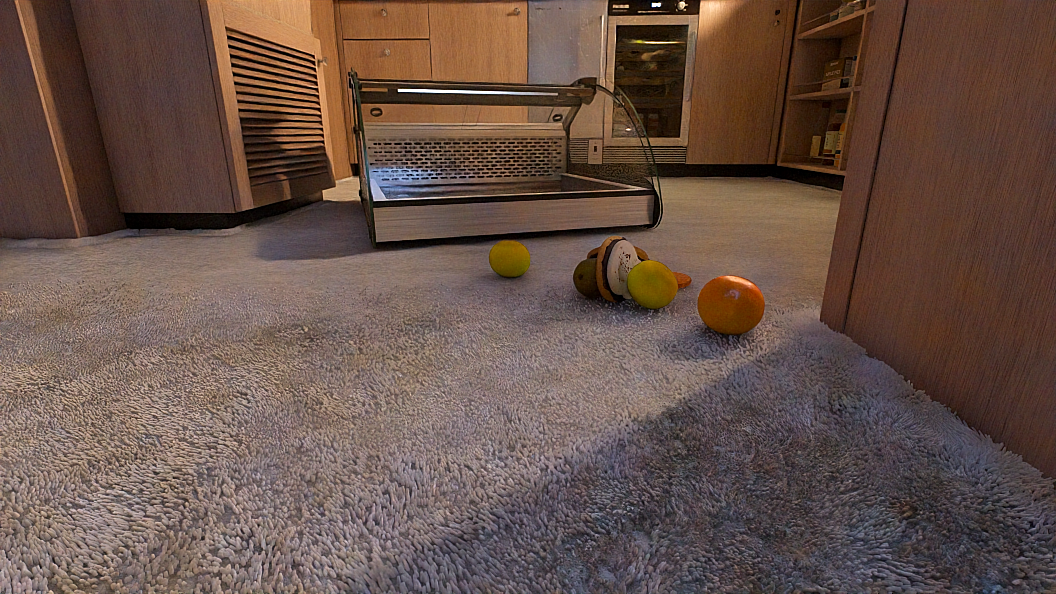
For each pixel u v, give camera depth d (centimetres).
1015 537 32.5
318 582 29.3
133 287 85.3
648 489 36.6
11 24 105.9
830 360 58.1
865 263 59.3
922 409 47.0
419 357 58.5
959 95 45.9
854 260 60.8
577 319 70.8
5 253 109.1
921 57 50.7
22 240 117.6
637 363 57.0
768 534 33.0
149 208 130.5
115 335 65.0
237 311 74.0
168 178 128.0
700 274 93.1
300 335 65.3
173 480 37.7
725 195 207.6
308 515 34.3
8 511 34.6
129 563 30.8
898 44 53.8
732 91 263.6
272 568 30.3
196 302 77.8
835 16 234.8
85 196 121.3
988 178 42.8
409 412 46.9
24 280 89.3
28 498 36.0
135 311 73.6
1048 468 37.4
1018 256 40.0
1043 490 36.4
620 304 76.5
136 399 49.3
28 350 60.4
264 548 31.8
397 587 29.2
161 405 48.2
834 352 58.6
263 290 83.7
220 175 127.4
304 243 118.8
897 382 52.0
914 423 45.1
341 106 269.4
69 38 116.9
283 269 96.4
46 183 115.6
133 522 33.7
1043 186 38.0
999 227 41.7
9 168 115.5
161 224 132.6
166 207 130.2
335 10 258.6
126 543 32.2
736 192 217.8
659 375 54.1
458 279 89.9
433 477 38.5
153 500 35.6
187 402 48.8
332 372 55.2
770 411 47.2
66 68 116.2
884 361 55.8
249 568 30.0
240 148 128.9
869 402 48.5
